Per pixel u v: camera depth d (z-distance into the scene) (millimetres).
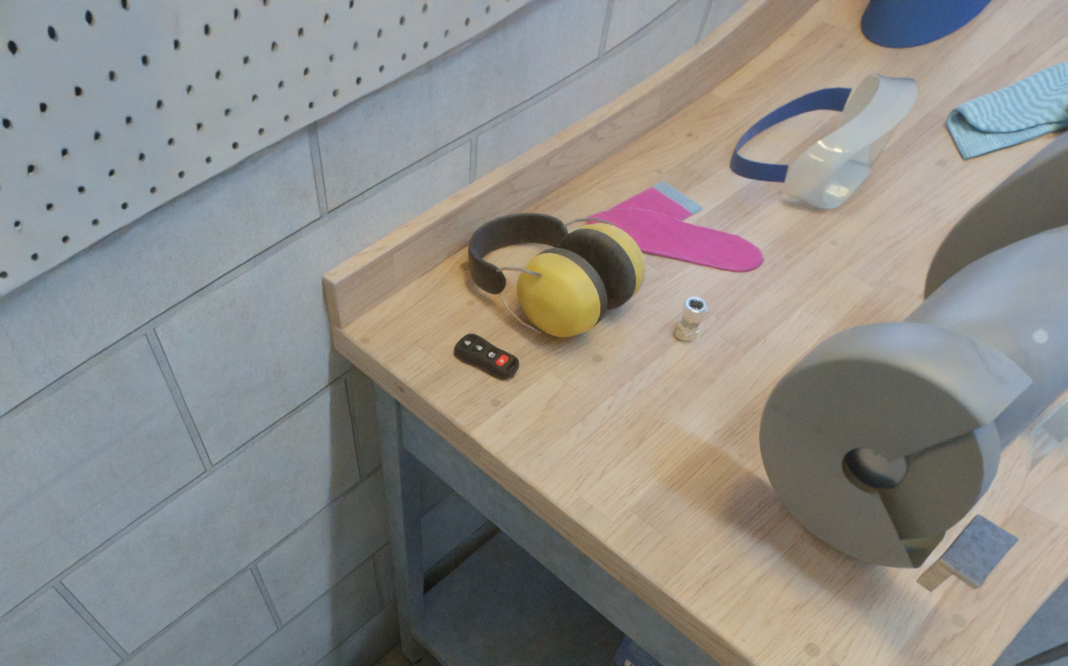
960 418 467
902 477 539
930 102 936
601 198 882
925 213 857
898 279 813
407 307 807
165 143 525
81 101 471
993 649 615
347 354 817
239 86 535
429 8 603
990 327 525
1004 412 529
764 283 813
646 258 833
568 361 766
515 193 841
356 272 751
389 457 975
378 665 1600
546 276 718
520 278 748
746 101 966
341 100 603
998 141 887
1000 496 682
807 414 556
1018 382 466
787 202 875
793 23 1024
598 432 725
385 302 811
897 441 511
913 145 908
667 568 657
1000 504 678
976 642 618
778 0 962
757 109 958
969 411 460
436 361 771
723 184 892
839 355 506
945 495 524
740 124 946
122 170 517
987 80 938
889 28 978
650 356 767
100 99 477
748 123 946
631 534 673
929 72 958
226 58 515
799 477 601
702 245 837
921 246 834
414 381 760
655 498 690
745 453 710
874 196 875
